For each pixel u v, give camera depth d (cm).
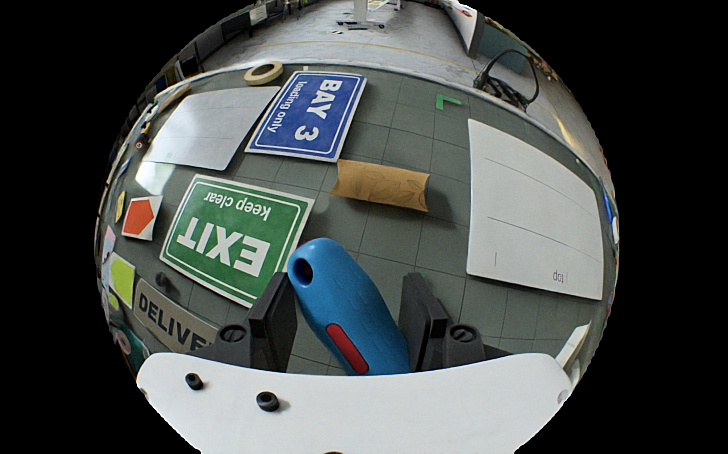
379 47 206.1
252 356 6.2
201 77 64.2
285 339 9.2
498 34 157.1
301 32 228.4
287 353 9.3
